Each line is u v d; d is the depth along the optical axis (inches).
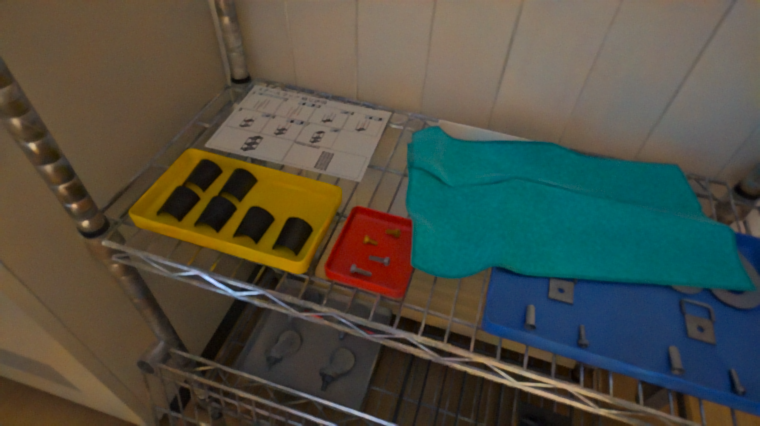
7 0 16.35
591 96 23.81
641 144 24.89
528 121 25.93
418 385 38.67
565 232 19.84
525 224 19.85
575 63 22.85
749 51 20.31
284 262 17.79
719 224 19.96
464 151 23.61
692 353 16.72
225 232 19.39
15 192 18.37
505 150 23.55
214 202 19.63
